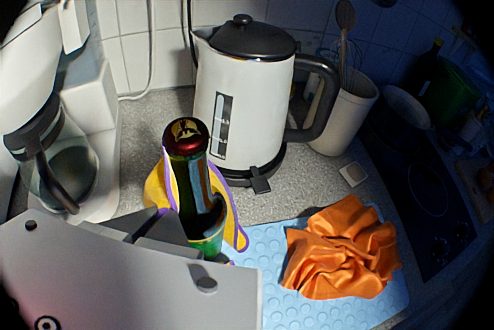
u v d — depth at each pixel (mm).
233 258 324
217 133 333
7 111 134
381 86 661
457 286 1077
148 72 483
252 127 319
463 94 458
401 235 370
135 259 69
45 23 131
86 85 301
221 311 54
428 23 457
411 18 449
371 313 280
